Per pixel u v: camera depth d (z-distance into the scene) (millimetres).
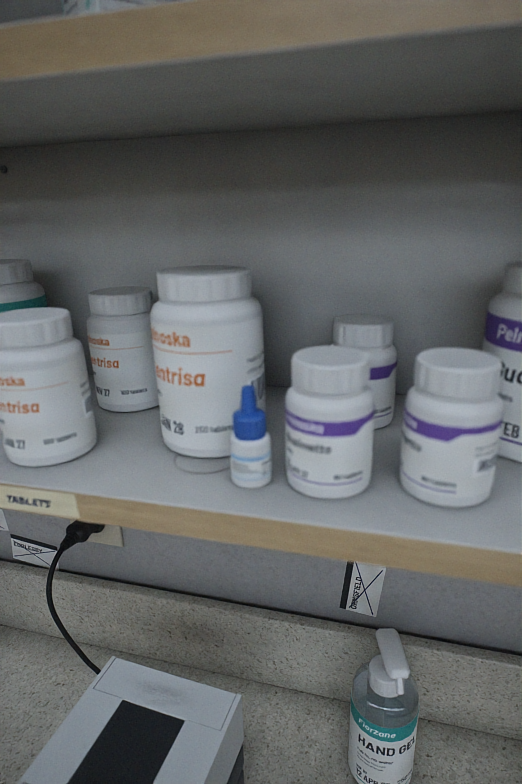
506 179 374
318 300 441
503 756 514
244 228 437
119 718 416
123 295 399
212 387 325
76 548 638
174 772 374
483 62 226
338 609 561
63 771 377
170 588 619
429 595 524
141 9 208
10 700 588
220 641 593
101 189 459
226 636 588
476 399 263
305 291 442
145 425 401
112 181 454
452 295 411
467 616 520
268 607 587
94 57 220
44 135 402
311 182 410
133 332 406
